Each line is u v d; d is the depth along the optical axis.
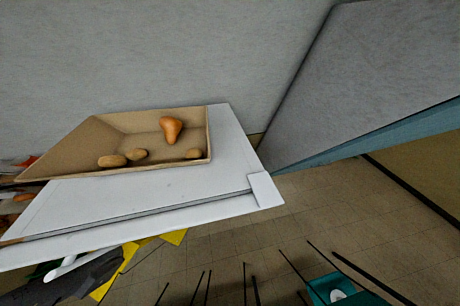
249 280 1.075
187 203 0.226
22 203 0.730
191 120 0.336
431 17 0.163
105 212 0.206
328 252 1.190
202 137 0.327
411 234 1.272
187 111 0.306
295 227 1.339
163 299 1.013
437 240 1.233
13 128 0.410
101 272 0.558
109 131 0.306
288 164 0.673
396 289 1.020
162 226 0.192
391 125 0.233
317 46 0.323
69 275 0.482
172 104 0.450
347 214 1.415
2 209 0.665
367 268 1.109
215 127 0.362
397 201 1.500
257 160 0.274
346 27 0.253
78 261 0.231
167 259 1.184
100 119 0.293
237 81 0.410
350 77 0.272
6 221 0.756
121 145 0.313
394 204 1.477
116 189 0.234
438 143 1.254
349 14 0.243
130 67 0.305
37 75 0.282
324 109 0.359
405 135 0.355
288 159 0.656
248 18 0.260
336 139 0.350
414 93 0.195
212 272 1.115
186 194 0.224
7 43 0.226
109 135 0.302
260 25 0.276
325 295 0.760
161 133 0.343
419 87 0.189
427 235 1.263
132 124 0.321
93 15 0.215
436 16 0.160
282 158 0.722
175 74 0.345
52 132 0.463
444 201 1.326
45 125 0.425
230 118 0.393
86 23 0.222
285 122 0.578
